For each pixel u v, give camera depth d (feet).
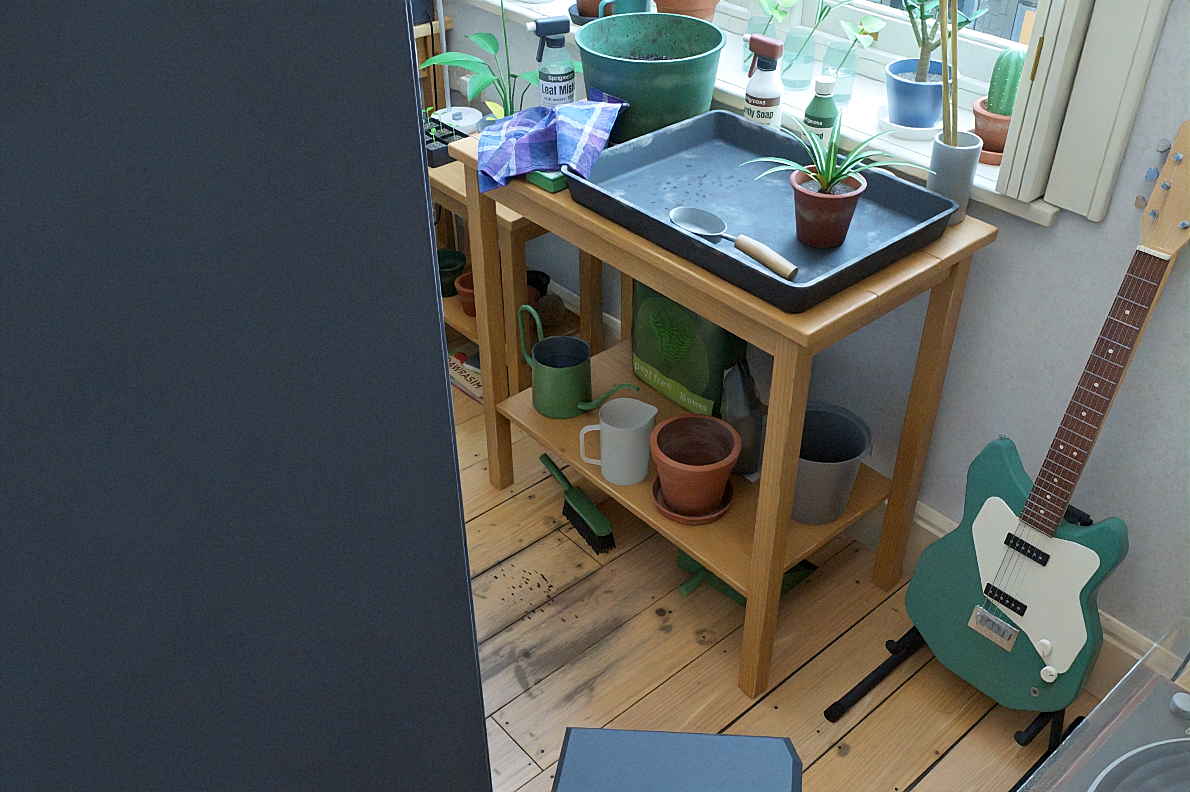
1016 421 6.139
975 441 6.422
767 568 5.780
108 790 1.616
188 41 1.206
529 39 8.136
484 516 7.695
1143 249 4.924
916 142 6.027
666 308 7.082
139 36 1.168
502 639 6.793
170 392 1.388
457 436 8.428
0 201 1.147
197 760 1.715
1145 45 4.726
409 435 1.715
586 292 8.365
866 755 6.106
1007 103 5.658
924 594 6.171
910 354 6.535
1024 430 6.122
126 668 1.537
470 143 6.446
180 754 1.684
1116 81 4.908
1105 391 5.185
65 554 1.389
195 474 1.470
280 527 1.617
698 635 6.811
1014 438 6.197
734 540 6.365
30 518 1.333
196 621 1.587
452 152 6.440
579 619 6.922
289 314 1.459
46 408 1.284
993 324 5.997
